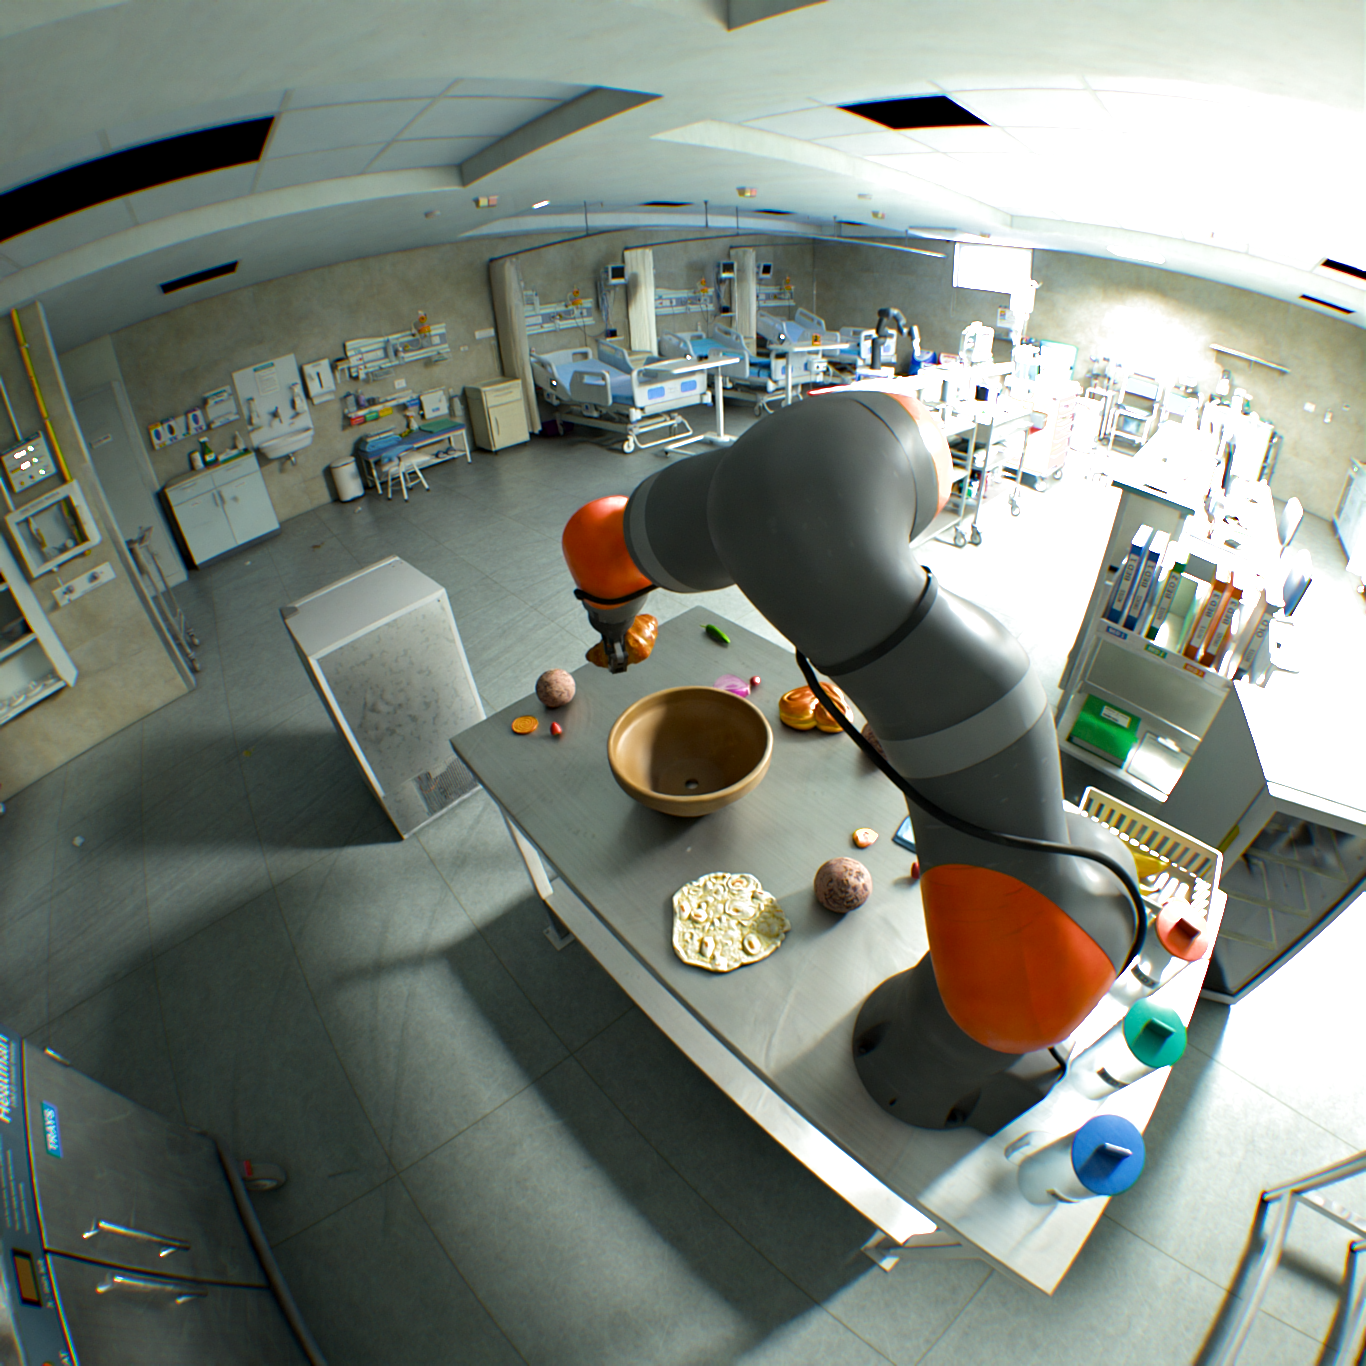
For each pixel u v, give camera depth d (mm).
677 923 858
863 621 358
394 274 4797
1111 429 6080
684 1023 1272
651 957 822
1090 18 612
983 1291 824
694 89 1445
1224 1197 804
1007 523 4048
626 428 5557
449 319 5430
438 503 4994
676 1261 982
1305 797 871
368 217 2764
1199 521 2149
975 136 2095
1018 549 3692
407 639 1749
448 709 1971
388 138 1779
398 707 1816
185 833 2044
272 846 2010
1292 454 4599
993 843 376
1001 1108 535
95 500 2118
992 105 1602
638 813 1046
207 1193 776
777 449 345
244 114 1078
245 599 3833
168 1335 373
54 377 1705
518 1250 995
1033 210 3932
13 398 1583
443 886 1885
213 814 2138
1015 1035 364
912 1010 571
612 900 904
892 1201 895
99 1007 1352
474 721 2077
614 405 5363
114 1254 420
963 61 1019
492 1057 1415
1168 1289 676
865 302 8202
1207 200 2003
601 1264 977
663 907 890
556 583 3562
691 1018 1281
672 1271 963
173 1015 1394
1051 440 4274
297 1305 785
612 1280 945
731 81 1370
